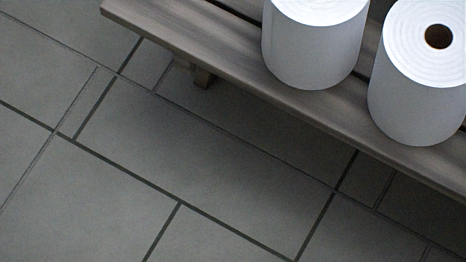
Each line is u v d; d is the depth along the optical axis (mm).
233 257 2524
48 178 2595
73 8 2776
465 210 2575
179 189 2588
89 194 2581
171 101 2678
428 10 1985
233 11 2282
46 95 2680
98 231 2545
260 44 2242
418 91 1954
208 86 2689
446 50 1953
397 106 2043
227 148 2630
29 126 2647
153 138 2638
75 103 2676
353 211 2571
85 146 2628
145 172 2604
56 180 2593
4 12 2770
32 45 2733
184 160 2617
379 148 2155
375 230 2554
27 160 2613
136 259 2520
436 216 2569
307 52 2062
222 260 2521
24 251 2525
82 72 2705
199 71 2659
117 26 2757
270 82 2208
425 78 1931
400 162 2144
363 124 2175
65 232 2543
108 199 2576
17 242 2533
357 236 2547
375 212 2575
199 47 2238
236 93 2687
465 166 2142
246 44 2241
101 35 2747
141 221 2556
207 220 2559
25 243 2532
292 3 1987
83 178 2596
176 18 2263
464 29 1970
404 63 1943
